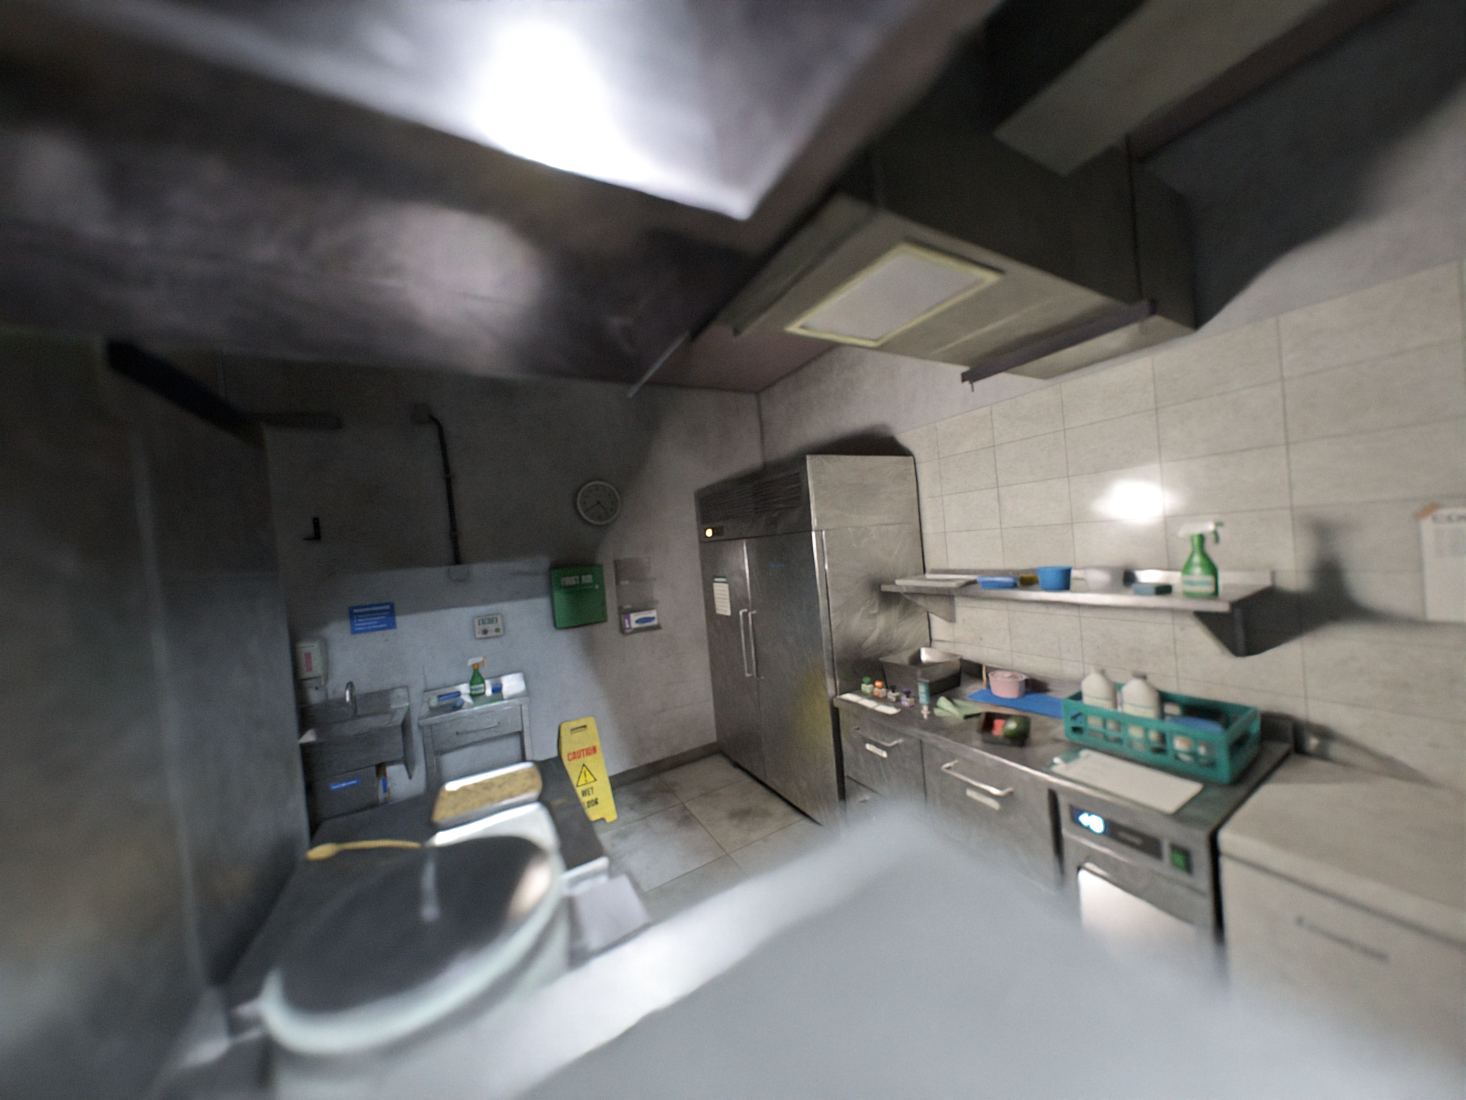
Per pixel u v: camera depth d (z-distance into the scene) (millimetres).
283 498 2436
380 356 898
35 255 697
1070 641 2001
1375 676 1324
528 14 516
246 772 1117
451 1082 162
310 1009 578
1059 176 1163
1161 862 1190
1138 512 1760
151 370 1024
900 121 879
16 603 539
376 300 898
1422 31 1177
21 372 574
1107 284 1271
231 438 1206
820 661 2264
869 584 2394
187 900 775
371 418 2628
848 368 2987
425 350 934
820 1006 175
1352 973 939
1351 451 1327
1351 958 939
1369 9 1210
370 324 892
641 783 3258
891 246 948
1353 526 1335
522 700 2607
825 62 444
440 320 949
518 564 2973
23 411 571
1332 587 1377
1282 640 1472
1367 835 1036
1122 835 1256
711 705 3605
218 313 790
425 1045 174
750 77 536
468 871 782
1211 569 1355
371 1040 558
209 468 1088
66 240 712
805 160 509
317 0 426
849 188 808
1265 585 1458
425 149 453
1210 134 1513
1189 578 1398
